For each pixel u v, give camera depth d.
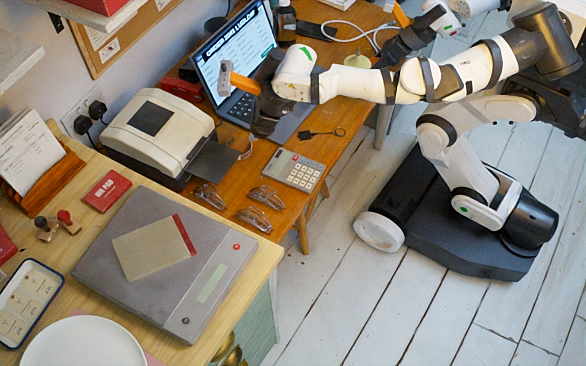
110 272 1.052
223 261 1.075
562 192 2.255
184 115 1.346
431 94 1.022
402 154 2.356
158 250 1.070
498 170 2.112
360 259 2.087
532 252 1.894
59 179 1.204
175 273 1.054
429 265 2.073
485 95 1.493
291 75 1.083
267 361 1.869
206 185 1.406
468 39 2.767
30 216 1.161
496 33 2.801
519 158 2.351
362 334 1.924
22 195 1.133
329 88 1.084
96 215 1.176
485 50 1.017
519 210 1.811
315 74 1.080
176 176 1.324
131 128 1.305
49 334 1.010
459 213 2.006
